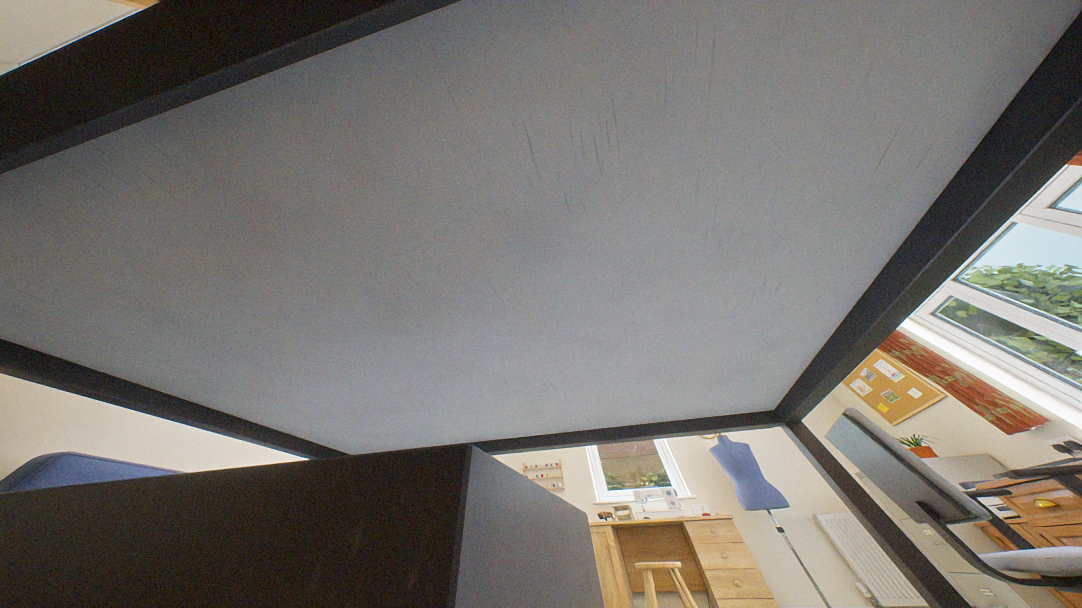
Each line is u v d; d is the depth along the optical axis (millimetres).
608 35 205
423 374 562
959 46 214
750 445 3094
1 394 1036
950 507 932
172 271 355
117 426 1255
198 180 273
